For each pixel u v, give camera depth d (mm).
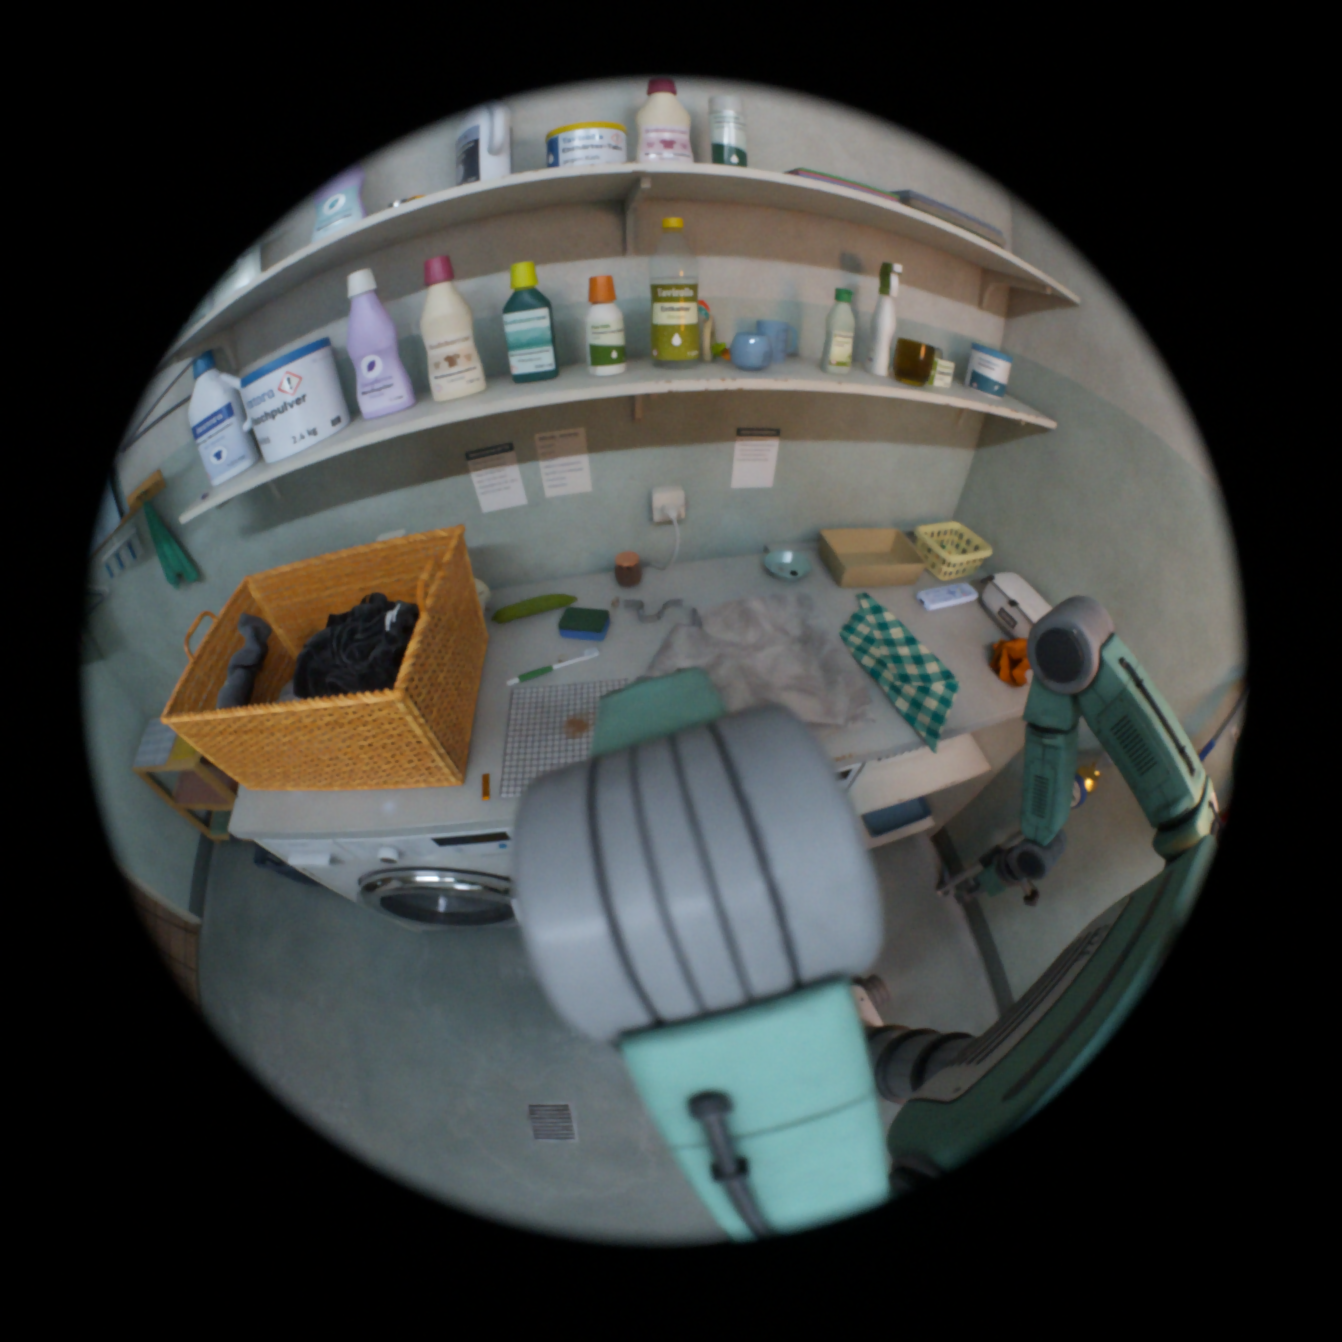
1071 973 229
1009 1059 180
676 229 498
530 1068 973
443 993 1116
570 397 586
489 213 473
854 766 778
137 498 513
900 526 1167
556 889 103
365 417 611
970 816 1234
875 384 638
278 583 739
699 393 834
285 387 470
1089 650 352
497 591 1034
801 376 636
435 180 403
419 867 829
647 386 594
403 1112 780
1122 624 645
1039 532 852
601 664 862
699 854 103
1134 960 146
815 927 95
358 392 576
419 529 928
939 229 418
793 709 755
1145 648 584
